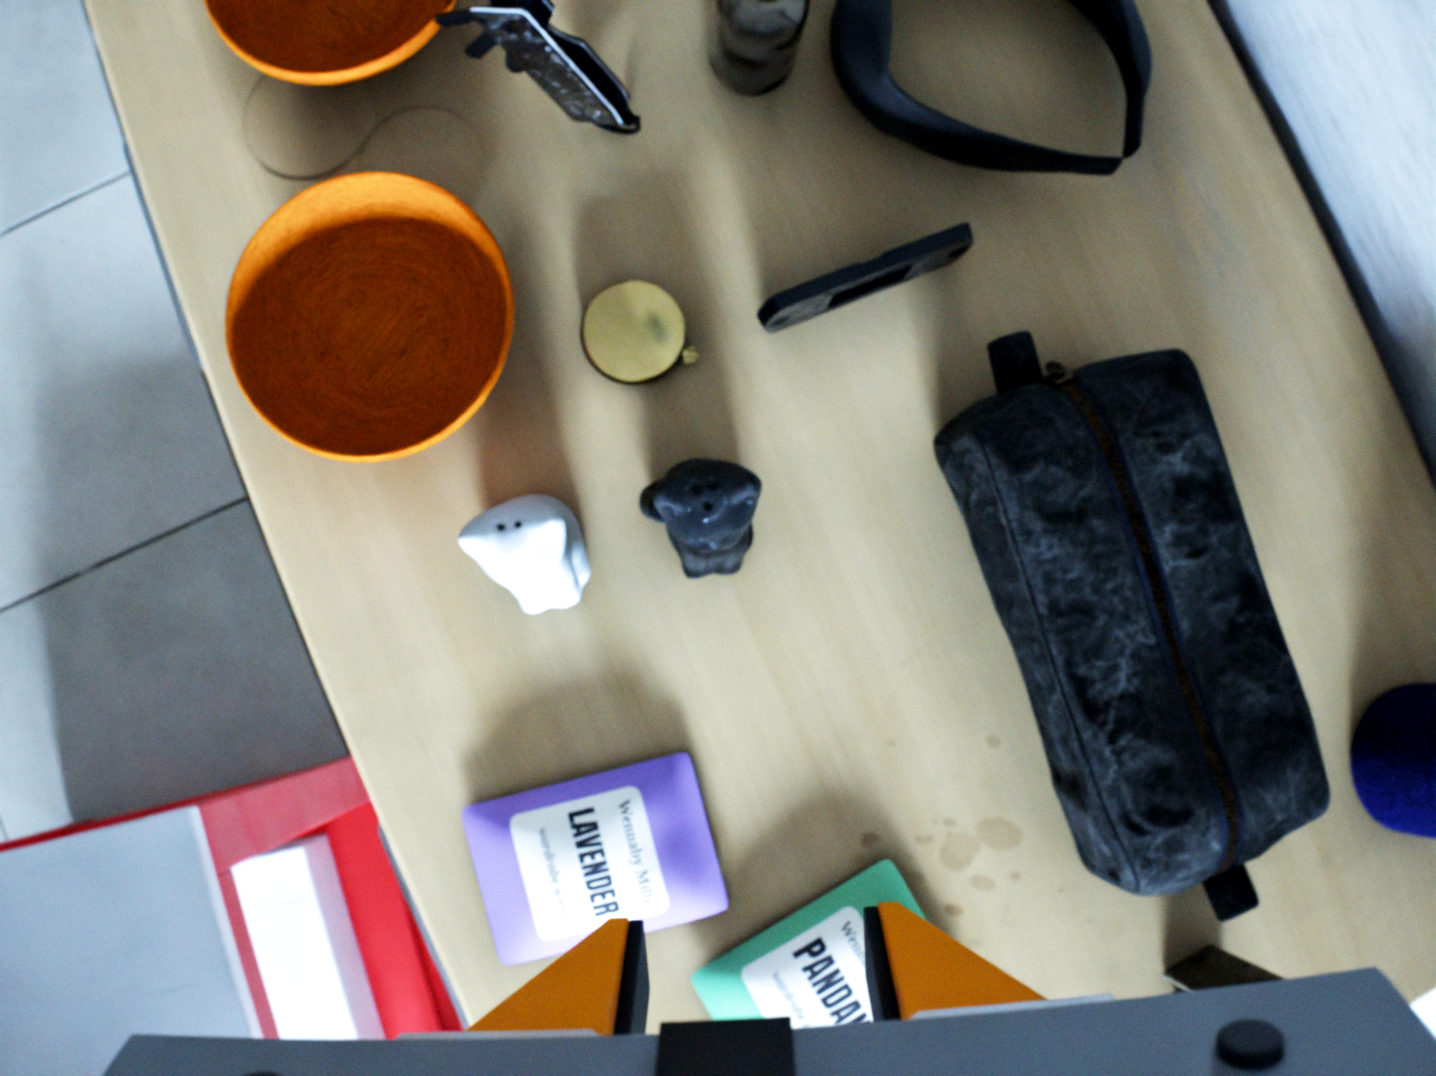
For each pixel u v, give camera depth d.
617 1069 0.120
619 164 0.627
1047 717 0.555
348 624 0.600
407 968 1.269
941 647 0.614
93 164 1.477
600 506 0.611
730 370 0.621
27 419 1.444
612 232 0.624
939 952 0.167
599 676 0.604
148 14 0.622
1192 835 0.519
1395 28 0.546
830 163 0.633
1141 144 0.644
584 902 0.578
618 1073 0.119
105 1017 0.699
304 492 0.604
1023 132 0.641
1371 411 0.638
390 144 0.622
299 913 1.171
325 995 1.165
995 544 0.553
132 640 1.428
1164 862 0.522
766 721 0.607
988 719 0.613
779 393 0.621
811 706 0.608
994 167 0.623
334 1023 1.163
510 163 0.624
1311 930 0.612
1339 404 0.638
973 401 0.626
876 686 0.611
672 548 0.612
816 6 0.641
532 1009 0.157
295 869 1.175
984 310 0.631
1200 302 0.638
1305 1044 0.114
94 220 1.470
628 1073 0.119
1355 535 0.632
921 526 0.619
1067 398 0.555
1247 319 0.639
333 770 1.070
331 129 0.621
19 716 1.412
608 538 0.610
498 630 0.603
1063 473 0.532
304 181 0.618
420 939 1.284
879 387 0.624
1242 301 0.640
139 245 1.471
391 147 0.622
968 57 0.643
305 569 0.601
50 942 0.701
